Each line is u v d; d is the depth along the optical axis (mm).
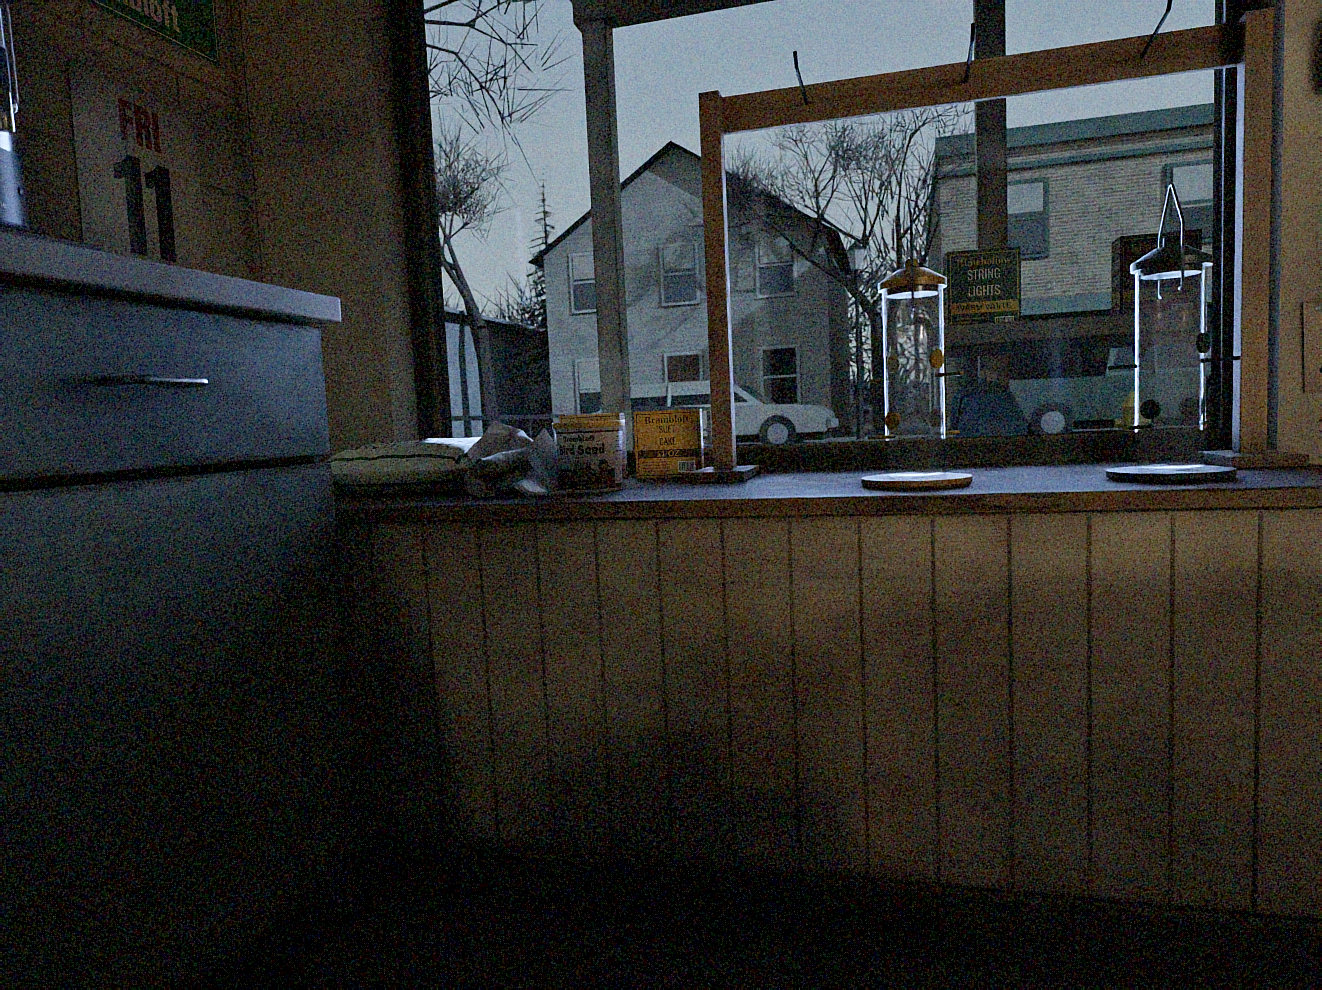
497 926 1278
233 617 1069
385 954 1222
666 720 1247
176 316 995
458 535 1307
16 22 1411
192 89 1759
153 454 961
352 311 1860
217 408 1051
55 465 850
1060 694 1104
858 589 1158
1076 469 1402
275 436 1147
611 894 1286
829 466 1727
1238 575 1038
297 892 1170
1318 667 1026
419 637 1342
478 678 1322
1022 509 1078
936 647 1139
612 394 4380
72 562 865
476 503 1292
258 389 1118
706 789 1243
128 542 928
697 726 1237
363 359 1865
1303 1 1364
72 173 1501
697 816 1250
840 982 1117
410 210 1910
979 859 1151
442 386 1962
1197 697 1063
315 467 1223
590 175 4298
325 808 1229
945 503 1102
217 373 1052
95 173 1540
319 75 1826
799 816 1209
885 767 1172
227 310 1076
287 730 1158
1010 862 1141
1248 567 1034
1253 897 1067
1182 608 1057
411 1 1869
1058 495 1066
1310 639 1025
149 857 945
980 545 1112
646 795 1268
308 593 1203
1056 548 1088
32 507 827
